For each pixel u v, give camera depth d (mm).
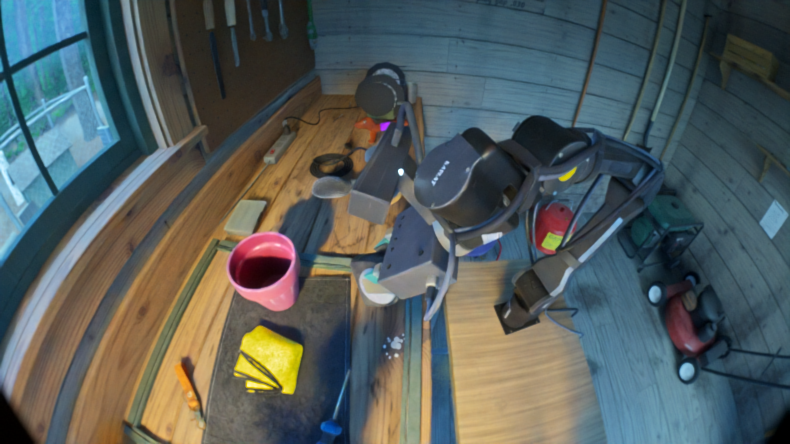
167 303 418
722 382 513
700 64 1109
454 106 1567
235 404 298
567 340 455
